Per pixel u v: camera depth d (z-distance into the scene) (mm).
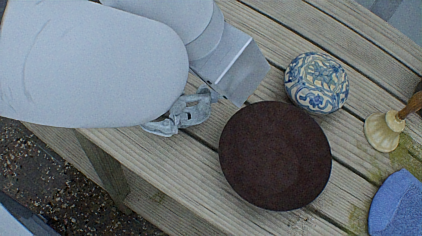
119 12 193
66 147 1111
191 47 338
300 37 705
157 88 230
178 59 240
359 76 682
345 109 649
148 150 558
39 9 160
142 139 565
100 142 553
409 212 531
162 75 230
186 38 324
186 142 572
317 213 555
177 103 510
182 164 555
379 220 526
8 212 538
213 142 578
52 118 184
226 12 709
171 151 562
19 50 156
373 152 608
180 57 242
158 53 221
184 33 317
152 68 220
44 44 162
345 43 718
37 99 171
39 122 184
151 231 1240
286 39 697
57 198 1241
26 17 155
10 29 152
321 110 570
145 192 1083
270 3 739
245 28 696
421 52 751
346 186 572
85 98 188
